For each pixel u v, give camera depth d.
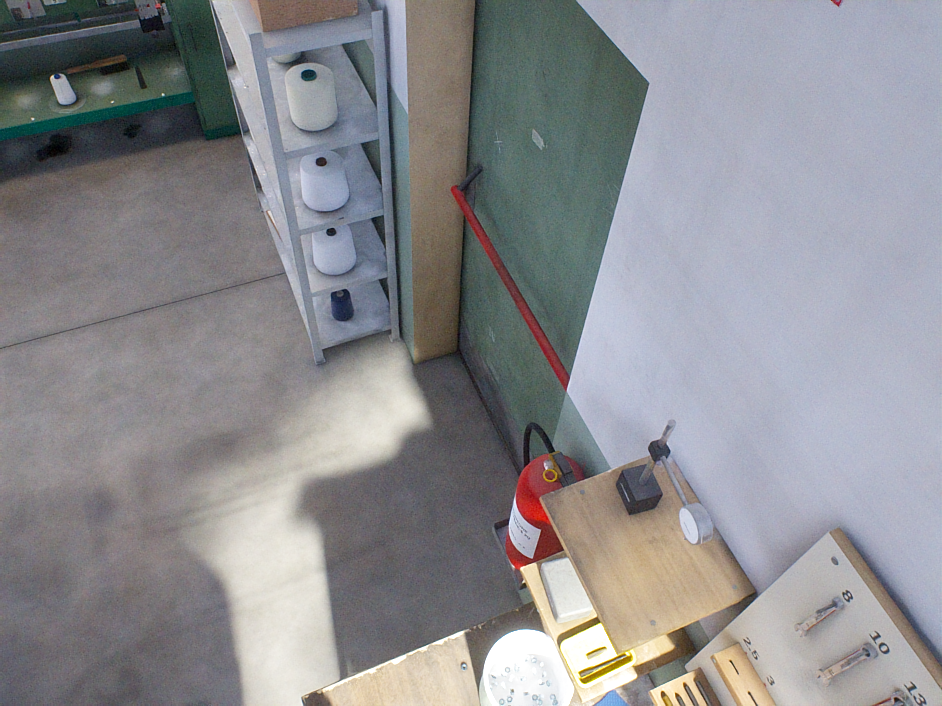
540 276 2.236
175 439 3.072
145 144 4.100
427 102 2.276
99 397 3.171
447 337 3.277
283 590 2.736
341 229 2.937
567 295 2.093
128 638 2.618
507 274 2.256
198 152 4.081
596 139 1.694
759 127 0.901
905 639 0.879
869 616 0.926
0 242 3.647
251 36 2.066
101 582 2.725
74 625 2.635
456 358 3.364
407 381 3.283
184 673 2.560
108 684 2.530
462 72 2.242
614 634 1.162
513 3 1.881
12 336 3.332
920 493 0.833
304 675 2.573
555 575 1.513
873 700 0.966
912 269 0.758
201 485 2.960
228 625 2.657
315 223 2.699
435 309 3.088
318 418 3.157
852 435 0.906
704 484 1.269
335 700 1.701
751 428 1.096
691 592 1.205
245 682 2.552
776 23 0.830
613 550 1.241
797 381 0.971
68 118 3.695
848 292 0.846
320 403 3.200
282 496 2.948
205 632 2.640
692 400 1.226
